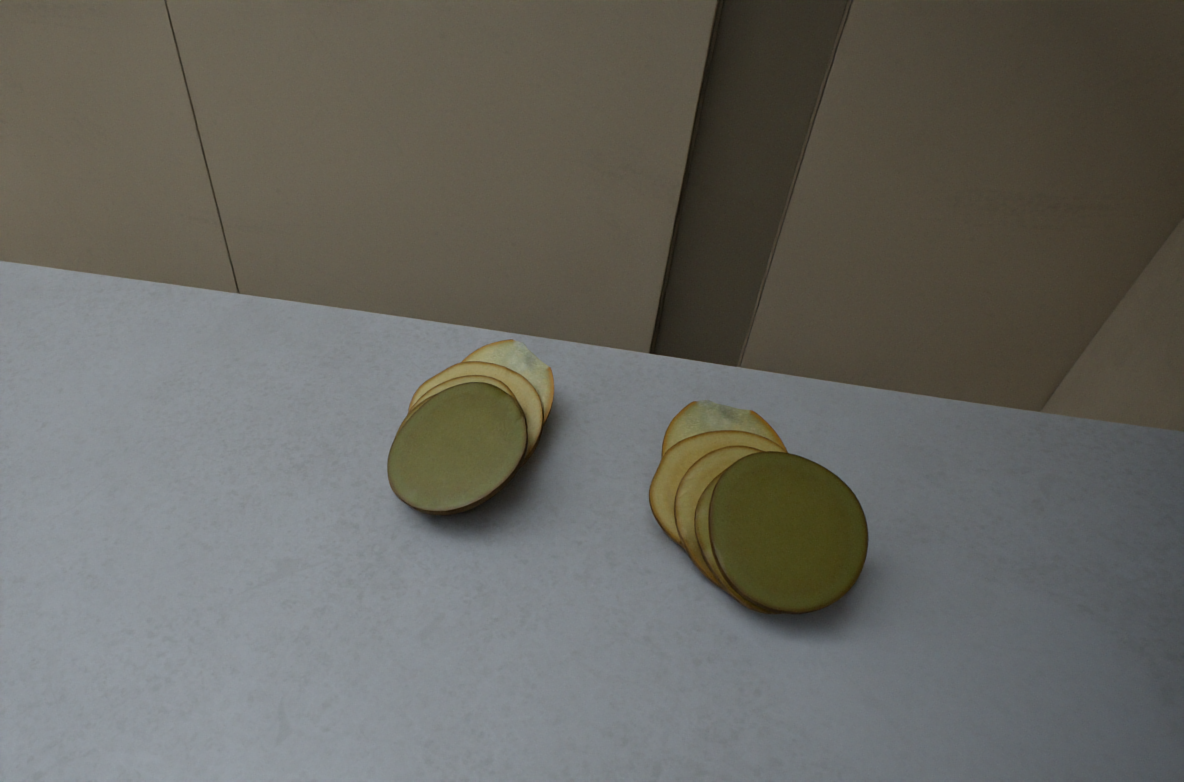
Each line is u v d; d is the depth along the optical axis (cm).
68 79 92.7
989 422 49.8
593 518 47.2
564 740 38.7
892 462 48.3
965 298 80.0
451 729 39.5
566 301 93.0
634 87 73.9
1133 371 71.0
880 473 47.8
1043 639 40.2
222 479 51.4
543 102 77.5
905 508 46.0
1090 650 39.7
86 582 46.9
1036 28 63.6
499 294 95.3
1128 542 43.5
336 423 53.9
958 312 81.2
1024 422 49.6
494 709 40.0
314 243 98.5
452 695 40.6
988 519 45.1
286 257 101.4
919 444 49.0
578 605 43.5
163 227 104.3
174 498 50.6
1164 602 41.1
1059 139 68.3
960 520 45.2
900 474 47.6
